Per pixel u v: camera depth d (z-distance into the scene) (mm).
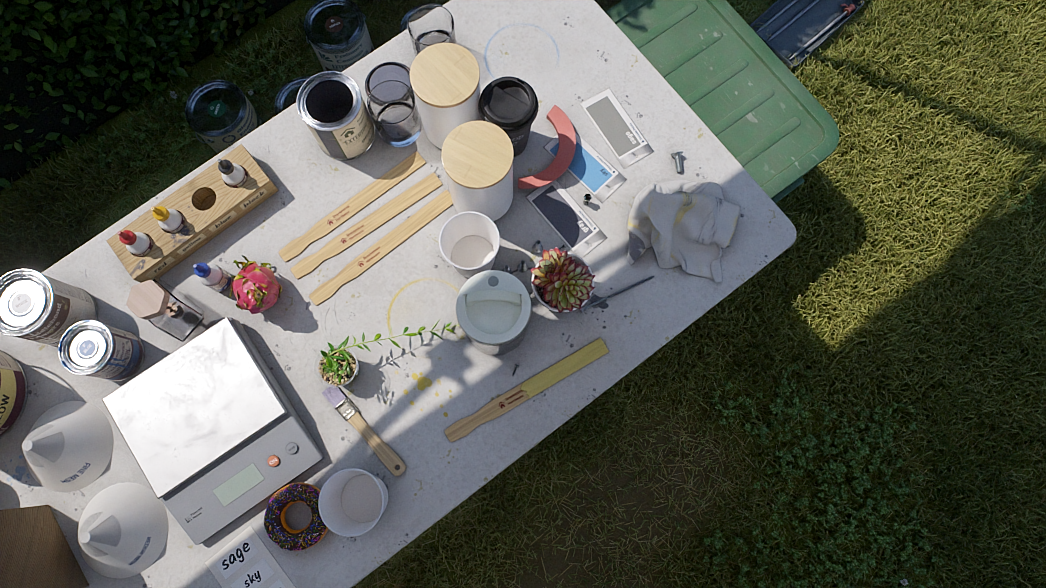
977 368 1877
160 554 1114
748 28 1696
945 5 2119
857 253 1988
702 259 1217
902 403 1848
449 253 1199
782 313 1950
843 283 1943
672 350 1923
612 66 1303
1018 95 2035
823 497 1798
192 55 2073
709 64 1683
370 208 1243
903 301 1911
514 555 1799
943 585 1789
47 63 1775
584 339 1189
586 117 1280
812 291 1942
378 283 1212
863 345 1926
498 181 1058
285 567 1109
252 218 1240
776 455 1846
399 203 1241
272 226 1236
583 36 1317
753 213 1238
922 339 1894
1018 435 1837
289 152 1267
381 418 1161
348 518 1112
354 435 1155
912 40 2098
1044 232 1964
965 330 1886
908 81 2096
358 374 1177
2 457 1149
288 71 2124
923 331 1888
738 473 1855
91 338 1098
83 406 1157
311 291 1210
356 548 1116
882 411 1889
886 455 1853
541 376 1172
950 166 2000
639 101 1287
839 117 2039
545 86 1294
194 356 1127
